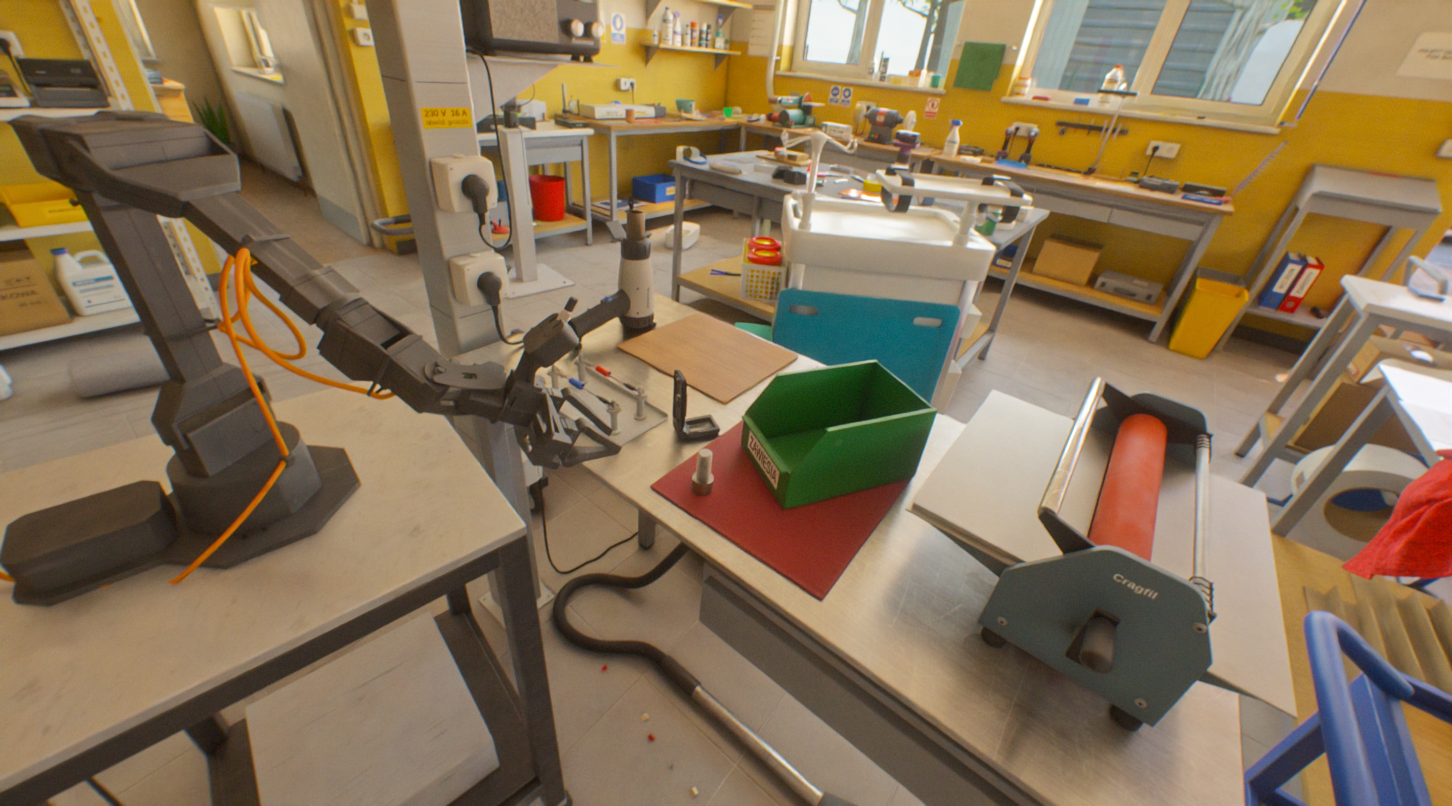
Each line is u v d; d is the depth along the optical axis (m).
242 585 0.583
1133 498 0.592
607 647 1.419
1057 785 0.485
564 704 1.316
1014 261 2.838
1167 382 3.091
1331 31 3.057
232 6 4.302
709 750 1.258
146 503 0.599
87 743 0.455
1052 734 0.523
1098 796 0.481
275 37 3.580
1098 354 3.337
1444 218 3.041
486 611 1.508
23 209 2.154
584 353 1.077
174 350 0.554
